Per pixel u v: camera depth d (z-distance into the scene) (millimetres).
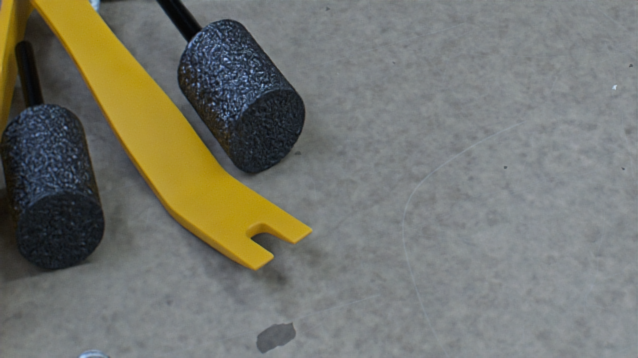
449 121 480
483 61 499
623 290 438
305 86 487
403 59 498
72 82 483
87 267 433
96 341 415
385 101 484
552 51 504
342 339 421
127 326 419
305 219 450
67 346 413
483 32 508
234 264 437
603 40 509
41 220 419
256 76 450
